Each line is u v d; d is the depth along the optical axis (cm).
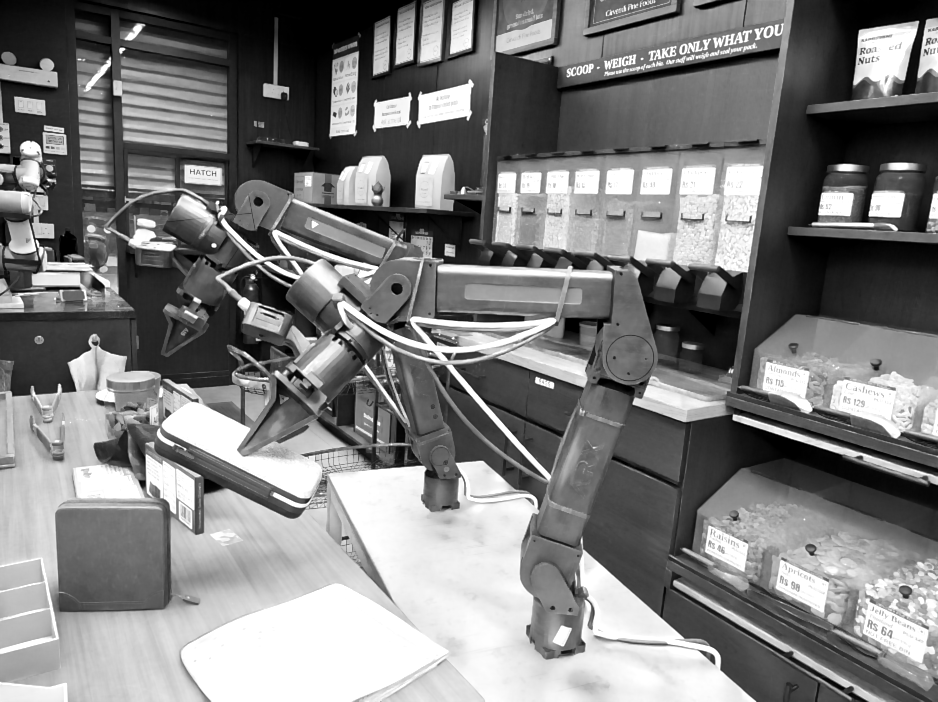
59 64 396.9
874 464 139.8
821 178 177.9
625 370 68.8
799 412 156.3
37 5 385.8
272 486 65.0
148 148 435.8
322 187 440.2
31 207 228.0
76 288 297.8
